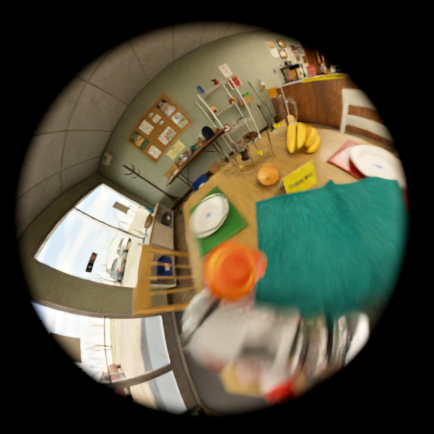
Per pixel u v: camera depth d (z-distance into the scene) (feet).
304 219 0.530
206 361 0.241
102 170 4.007
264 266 0.501
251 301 0.531
